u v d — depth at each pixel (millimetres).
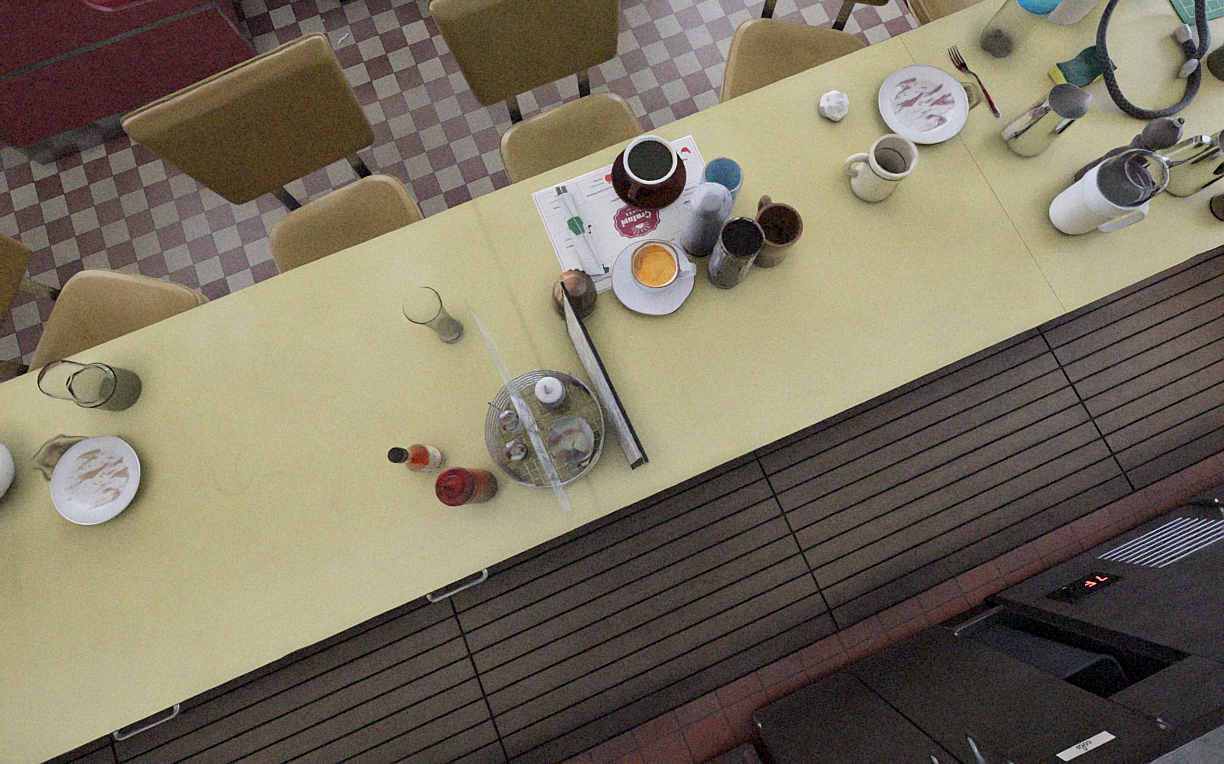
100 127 2061
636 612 1804
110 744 1747
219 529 943
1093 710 1092
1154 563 1503
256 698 1760
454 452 966
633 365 994
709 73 2174
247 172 1212
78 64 1834
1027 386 1940
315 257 1333
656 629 1794
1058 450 1898
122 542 939
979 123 1082
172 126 1055
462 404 981
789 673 1769
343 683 1767
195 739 1738
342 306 1016
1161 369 1949
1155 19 1124
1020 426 1914
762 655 1779
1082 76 1071
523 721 1745
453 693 1761
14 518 947
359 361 997
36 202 2080
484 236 1041
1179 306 1992
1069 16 1103
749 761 1528
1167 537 1608
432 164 2104
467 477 799
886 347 999
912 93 1084
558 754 1727
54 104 1921
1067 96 1001
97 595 923
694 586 1819
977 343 1000
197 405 982
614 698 1757
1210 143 962
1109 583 1499
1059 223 1016
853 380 988
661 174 990
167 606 920
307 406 982
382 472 960
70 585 926
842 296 1017
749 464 1892
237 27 1940
